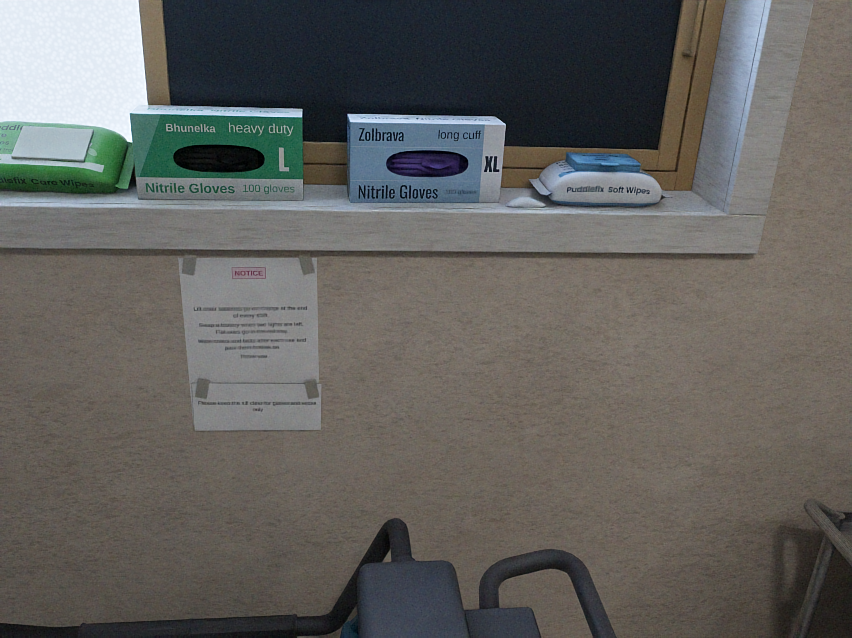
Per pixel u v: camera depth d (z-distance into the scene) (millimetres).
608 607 1633
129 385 1321
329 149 1326
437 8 1264
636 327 1378
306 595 1537
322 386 1360
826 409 1491
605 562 1584
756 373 1442
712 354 1416
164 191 1222
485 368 1379
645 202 1296
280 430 1386
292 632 1374
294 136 1213
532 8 1279
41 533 1418
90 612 1499
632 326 1377
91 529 1426
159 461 1385
